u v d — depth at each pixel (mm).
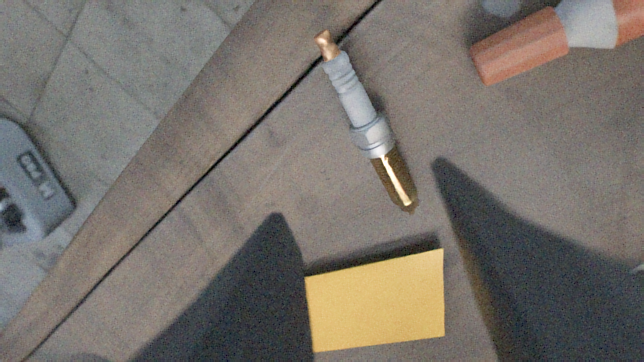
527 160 142
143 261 219
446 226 165
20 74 1243
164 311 243
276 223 77
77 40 1134
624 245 152
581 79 123
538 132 135
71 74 1203
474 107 135
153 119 1232
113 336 275
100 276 238
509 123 136
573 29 102
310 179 166
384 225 171
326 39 120
